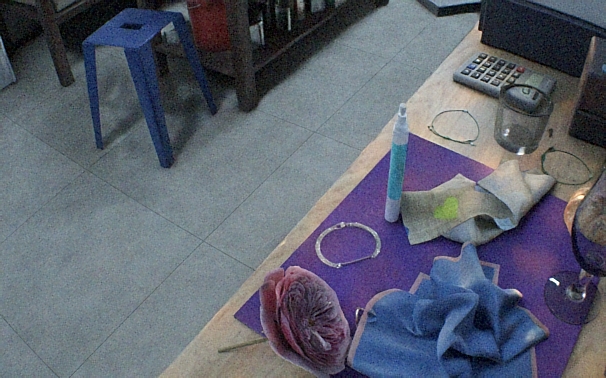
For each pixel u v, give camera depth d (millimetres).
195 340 480
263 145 1854
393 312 475
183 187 1714
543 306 489
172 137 1903
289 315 411
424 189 611
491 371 442
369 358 448
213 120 1967
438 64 2222
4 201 1685
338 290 515
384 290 513
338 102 2026
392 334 472
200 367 460
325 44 2354
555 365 441
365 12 2591
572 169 636
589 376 431
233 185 1715
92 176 1765
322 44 2354
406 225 565
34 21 2575
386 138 685
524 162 647
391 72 2175
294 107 2009
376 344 451
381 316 479
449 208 563
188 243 1544
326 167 1765
